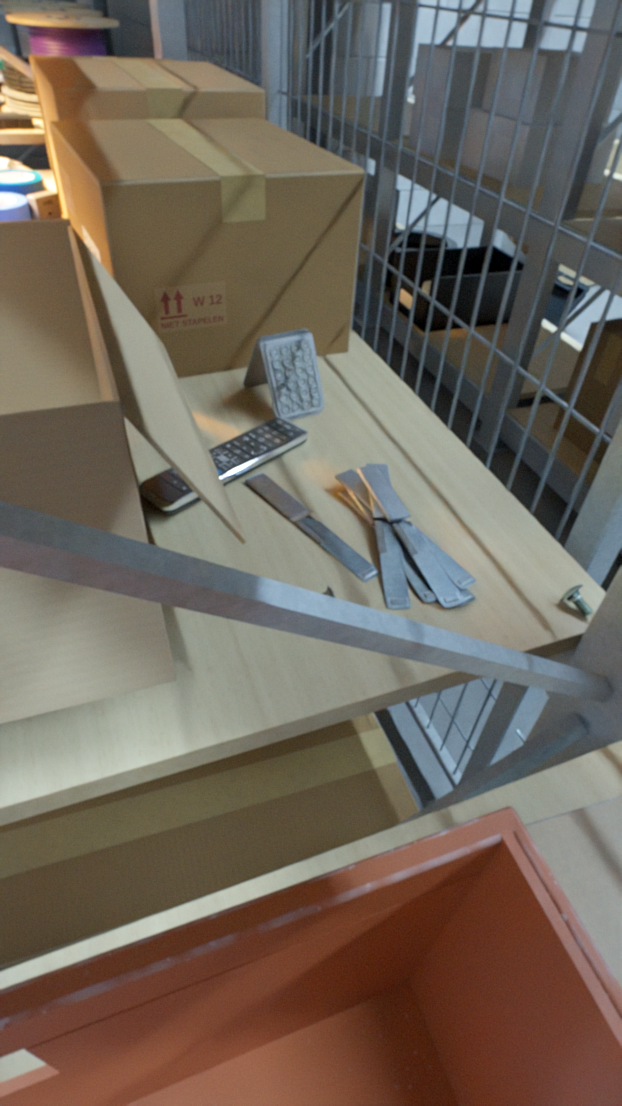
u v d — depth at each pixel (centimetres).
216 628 49.8
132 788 73.0
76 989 17.0
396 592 53.3
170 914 36.5
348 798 73.6
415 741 125.0
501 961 22.7
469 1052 27.6
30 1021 16.7
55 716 43.2
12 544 20.0
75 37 181.9
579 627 52.1
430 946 29.1
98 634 38.2
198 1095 30.2
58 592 36.9
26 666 37.2
